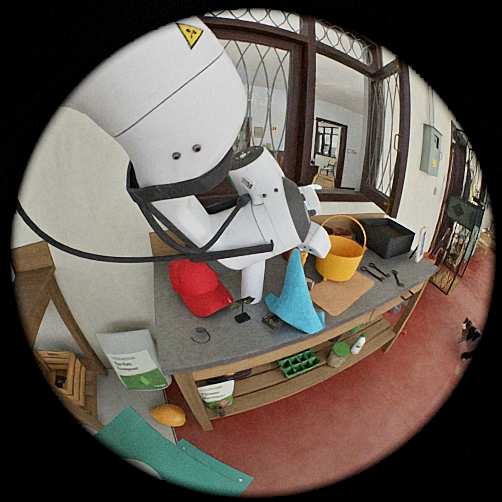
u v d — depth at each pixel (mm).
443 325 1529
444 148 1426
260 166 307
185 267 673
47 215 611
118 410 867
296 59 748
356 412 975
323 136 7840
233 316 671
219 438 858
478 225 1838
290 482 601
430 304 1843
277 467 699
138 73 71
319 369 1089
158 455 290
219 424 942
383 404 982
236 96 122
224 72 104
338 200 1196
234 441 849
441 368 1095
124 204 770
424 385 1014
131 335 898
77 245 743
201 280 677
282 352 682
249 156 312
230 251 297
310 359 1104
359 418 930
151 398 1017
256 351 560
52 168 539
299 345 701
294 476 637
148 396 1024
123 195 752
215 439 849
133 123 100
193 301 675
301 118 919
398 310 1758
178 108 102
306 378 1039
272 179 308
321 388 1173
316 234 444
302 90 845
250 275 663
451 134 1378
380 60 790
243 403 900
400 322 1239
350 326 799
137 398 989
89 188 669
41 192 552
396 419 846
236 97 122
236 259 326
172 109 100
